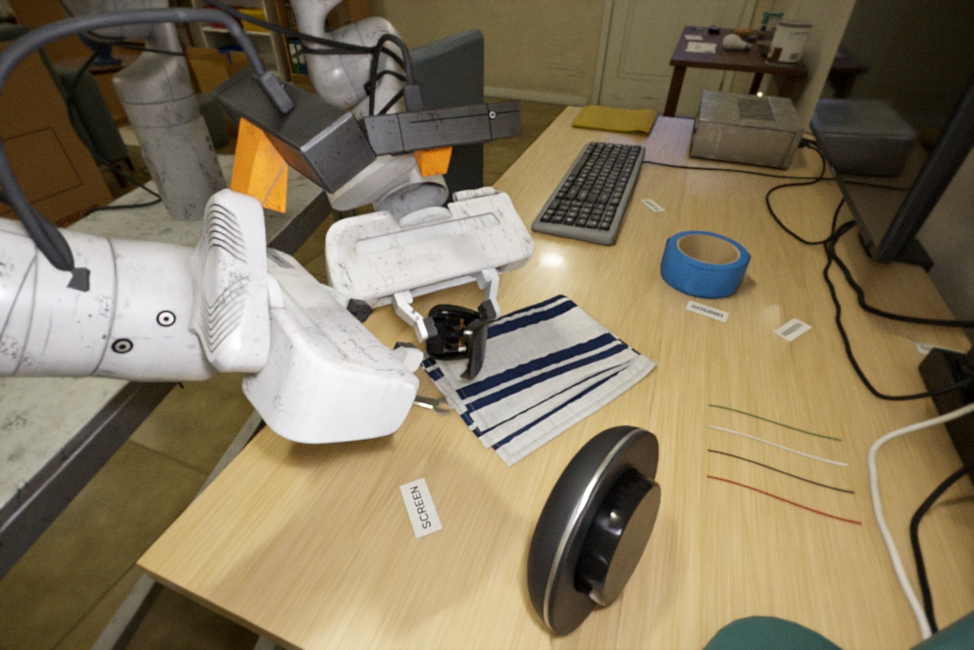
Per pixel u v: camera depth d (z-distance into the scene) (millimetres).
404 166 404
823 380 519
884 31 632
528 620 332
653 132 1197
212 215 227
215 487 409
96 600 1013
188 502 1191
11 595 1018
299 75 4576
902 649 321
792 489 415
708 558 367
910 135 499
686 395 500
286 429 244
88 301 205
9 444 409
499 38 4040
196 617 990
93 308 206
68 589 1029
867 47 682
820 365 538
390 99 455
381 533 379
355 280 405
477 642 321
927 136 464
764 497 408
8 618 984
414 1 4114
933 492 393
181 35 5180
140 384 485
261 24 379
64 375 217
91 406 444
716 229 792
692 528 386
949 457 443
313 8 428
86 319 205
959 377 479
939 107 454
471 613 335
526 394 485
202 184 712
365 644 319
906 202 479
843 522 391
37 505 395
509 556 366
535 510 396
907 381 520
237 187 253
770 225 806
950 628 186
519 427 458
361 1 4121
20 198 182
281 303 278
